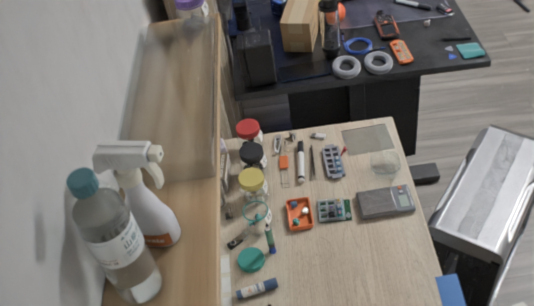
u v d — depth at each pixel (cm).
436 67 167.4
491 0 322.9
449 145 244.1
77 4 78.5
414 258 121.5
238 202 139.3
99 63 85.6
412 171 230.7
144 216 73.2
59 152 66.3
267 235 121.8
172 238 76.5
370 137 149.6
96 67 83.9
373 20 188.8
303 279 121.4
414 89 208.1
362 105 197.3
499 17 309.4
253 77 168.1
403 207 129.8
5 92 54.5
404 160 142.3
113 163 66.8
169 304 70.9
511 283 192.6
